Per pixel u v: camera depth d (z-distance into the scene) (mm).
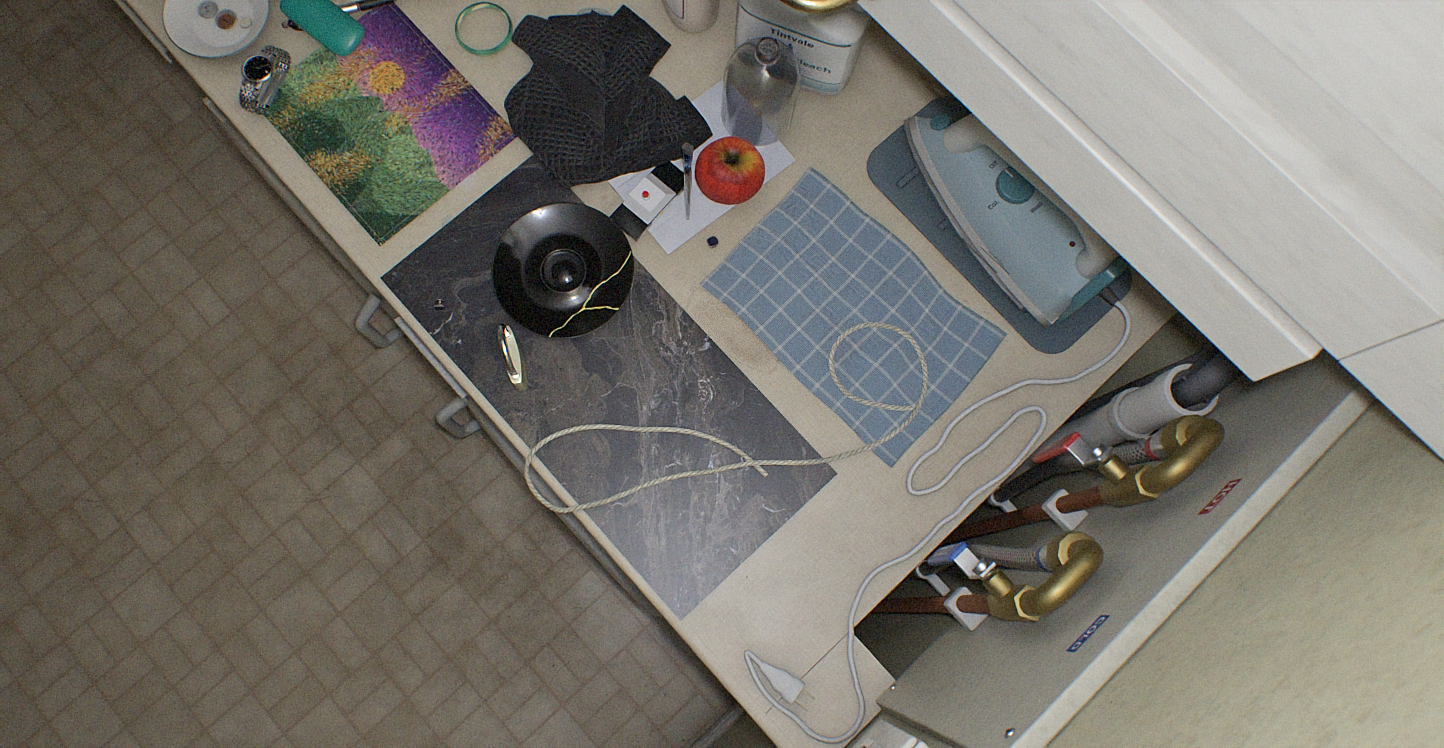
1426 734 340
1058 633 689
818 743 959
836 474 1016
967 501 1009
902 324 1052
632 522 1001
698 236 1073
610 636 1867
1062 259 991
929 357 1047
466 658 1853
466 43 1120
